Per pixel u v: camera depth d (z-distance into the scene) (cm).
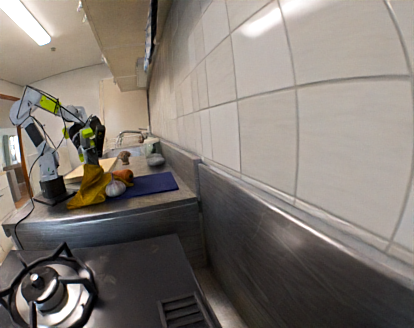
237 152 24.8
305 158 13.7
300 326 11.8
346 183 10.0
